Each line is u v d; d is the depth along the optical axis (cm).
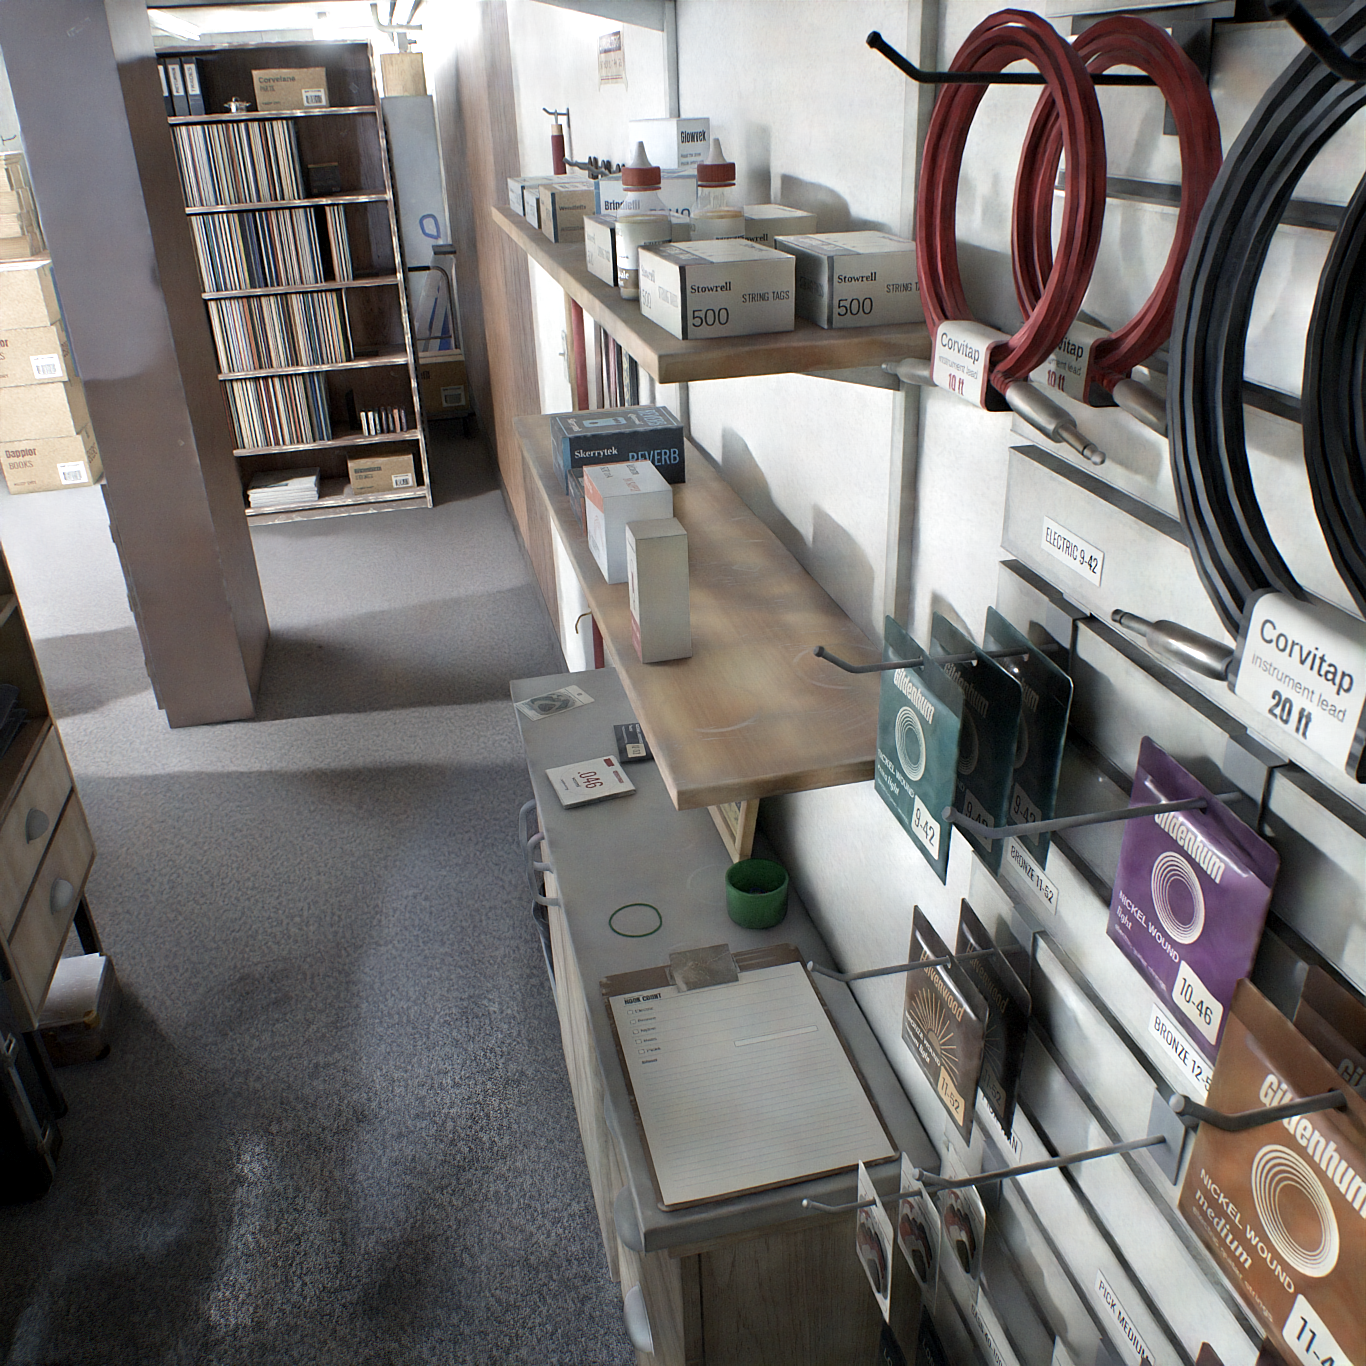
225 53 499.8
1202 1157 46.3
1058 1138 79.7
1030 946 79.5
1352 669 33.4
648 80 163.6
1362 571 40.4
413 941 278.6
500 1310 192.6
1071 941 74.5
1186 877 56.8
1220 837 54.3
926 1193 89.3
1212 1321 63.9
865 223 96.0
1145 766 60.0
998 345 53.6
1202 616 57.1
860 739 88.4
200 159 485.4
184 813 331.8
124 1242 205.8
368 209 540.3
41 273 580.3
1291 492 49.9
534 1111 230.9
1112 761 66.9
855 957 125.6
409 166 770.3
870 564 105.7
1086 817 53.9
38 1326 191.3
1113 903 64.2
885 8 86.5
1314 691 35.0
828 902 132.6
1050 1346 85.1
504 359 469.5
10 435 602.7
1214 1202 45.7
